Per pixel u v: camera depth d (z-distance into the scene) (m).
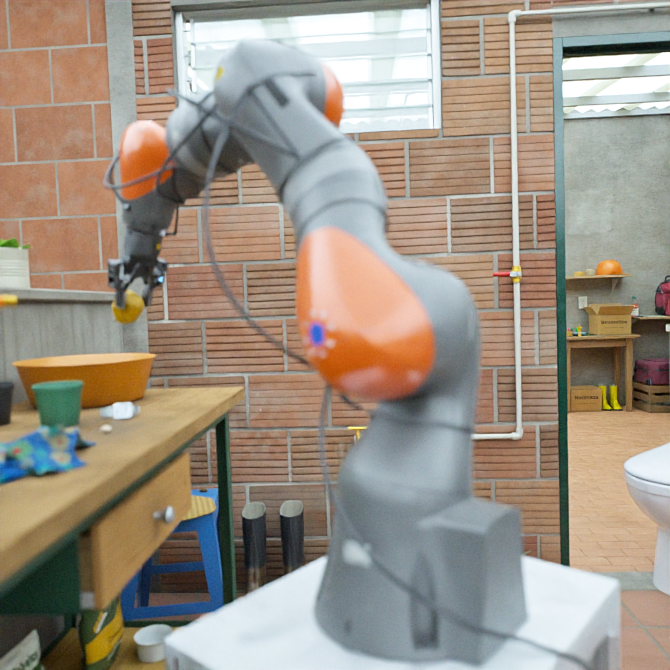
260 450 2.307
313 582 0.848
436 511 0.680
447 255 2.233
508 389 2.241
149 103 2.261
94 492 0.787
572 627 0.709
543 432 2.246
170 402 1.491
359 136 2.224
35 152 2.307
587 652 0.730
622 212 5.999
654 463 2.208
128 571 0.954
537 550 2.272
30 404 1.534
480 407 2.254
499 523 0.663
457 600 0.655
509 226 2.213
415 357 0.656
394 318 0.647
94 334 2.079
